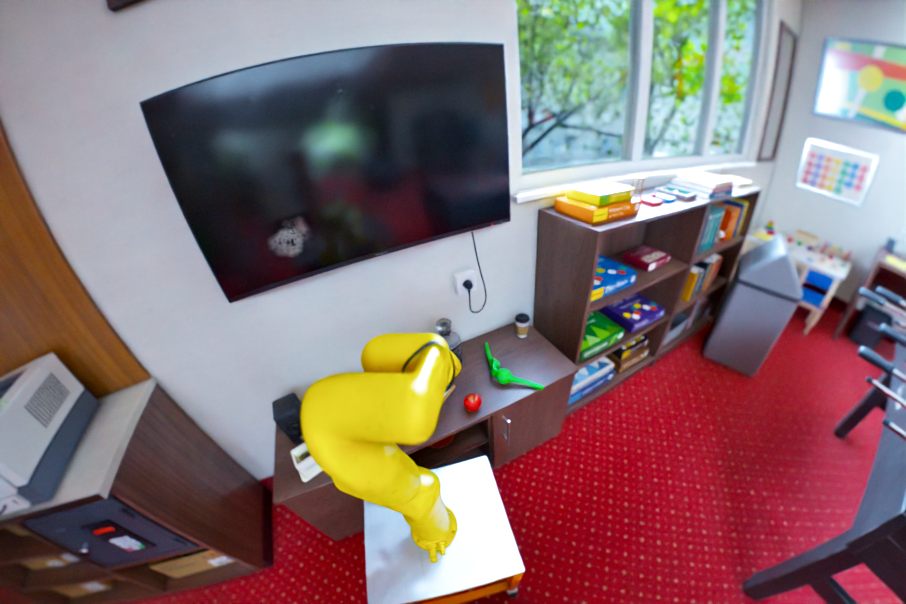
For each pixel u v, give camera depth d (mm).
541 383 1063
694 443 1257
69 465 472
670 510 1033
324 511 904
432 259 1049
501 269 1211
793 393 1325
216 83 485
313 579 959
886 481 358
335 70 582
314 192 707
